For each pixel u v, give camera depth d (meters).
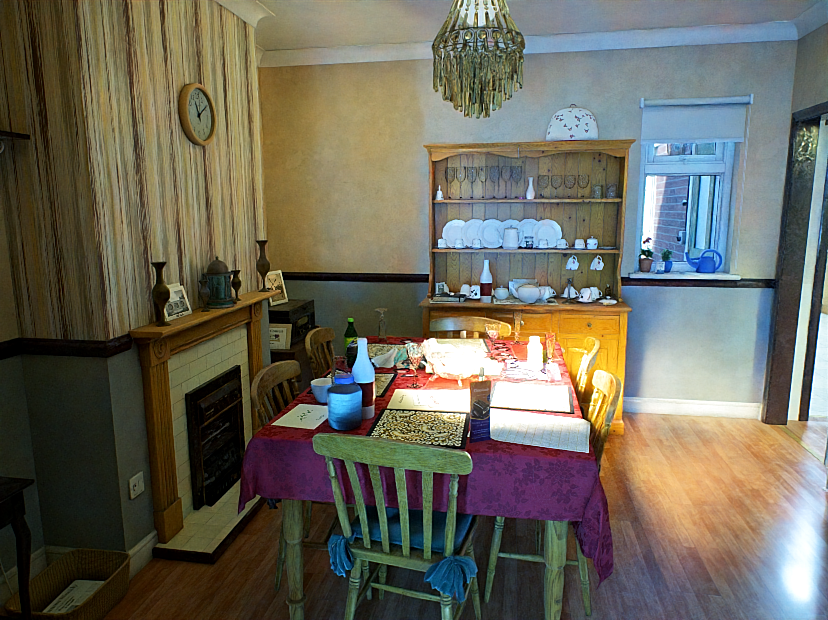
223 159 3.043
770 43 3.693
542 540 2.608
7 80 2.081
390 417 2.043
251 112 3.350
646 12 3.412
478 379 2.487
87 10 2.058
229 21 3.070
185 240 2.709
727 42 3.729
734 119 3.785
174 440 2.638
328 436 1.675
